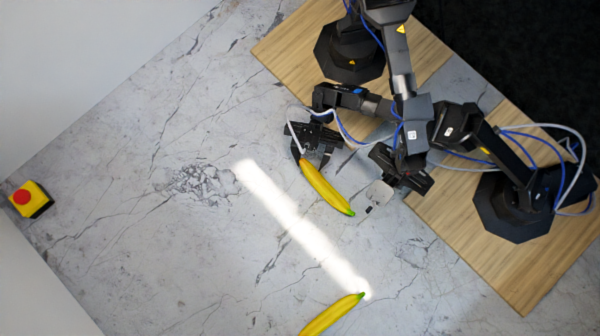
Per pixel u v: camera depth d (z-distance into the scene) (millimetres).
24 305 962
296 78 1309
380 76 1305
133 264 1209
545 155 1253
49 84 1119
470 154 1255
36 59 1032
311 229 1227
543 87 2212
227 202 1245
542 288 1173
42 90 1116
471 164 1248
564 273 1197
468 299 1184
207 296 1189
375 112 1033
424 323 1171
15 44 961
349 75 1300
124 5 1106
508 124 1274
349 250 1214
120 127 1296
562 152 1254
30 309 970
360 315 1176
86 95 1251
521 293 1170
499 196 1165
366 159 1270
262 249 1216
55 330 987
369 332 1166
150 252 1216
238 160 1272
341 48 1240
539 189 1089
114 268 1207
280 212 1238
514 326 1168
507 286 1174
